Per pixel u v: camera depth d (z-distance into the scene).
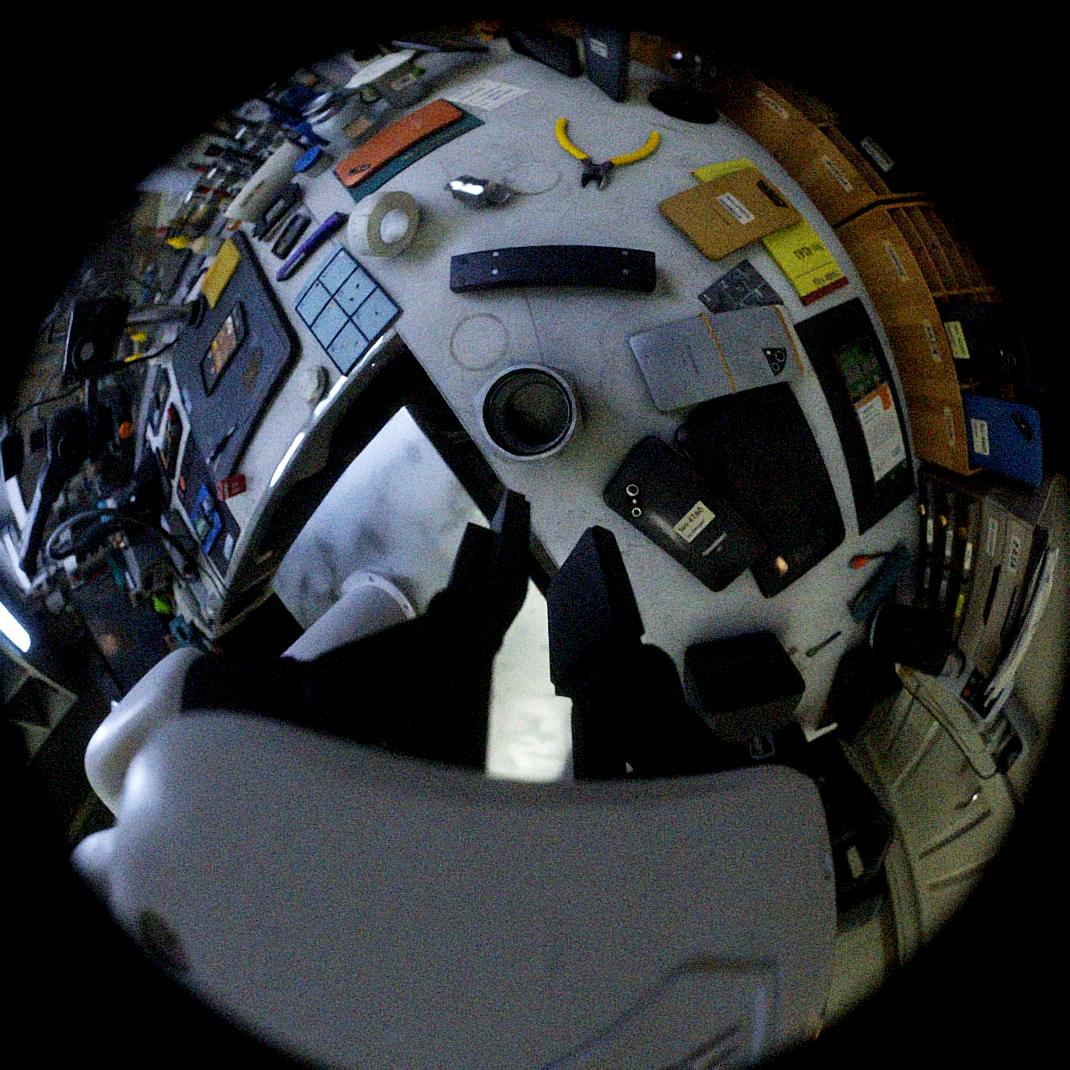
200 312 0.180
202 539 0.378
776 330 0.158
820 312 0.141
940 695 0.222
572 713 0.074
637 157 0.101
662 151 0.092
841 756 0.503
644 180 0.120
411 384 0.883
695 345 0.186
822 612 0.271
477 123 0.088
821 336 0.151
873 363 0.137
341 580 0.380
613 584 0.071
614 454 0.249
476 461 0.867
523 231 0.167
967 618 0.111
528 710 0.427
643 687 0.054
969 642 0.105
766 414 0.197
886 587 0.217
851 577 0.245
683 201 0.117
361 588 0.351
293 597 0.420
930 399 0.101
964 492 0.094
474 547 0.071
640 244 0.159
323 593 0.399
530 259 0.165
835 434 0.191
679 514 0.247
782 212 0.090
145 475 0.300
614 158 0.106
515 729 0.455
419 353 0.231
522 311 0.205
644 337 0.195
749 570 0.270
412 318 0.216
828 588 0.258
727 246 0.131
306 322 0.217
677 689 0.057
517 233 0.169
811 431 0.191
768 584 0.263
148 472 0.308
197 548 0.423
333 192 0.132
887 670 0.217
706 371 0.192
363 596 0.336
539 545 0.842
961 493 0.100
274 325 0.207
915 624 0.171
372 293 0.202
